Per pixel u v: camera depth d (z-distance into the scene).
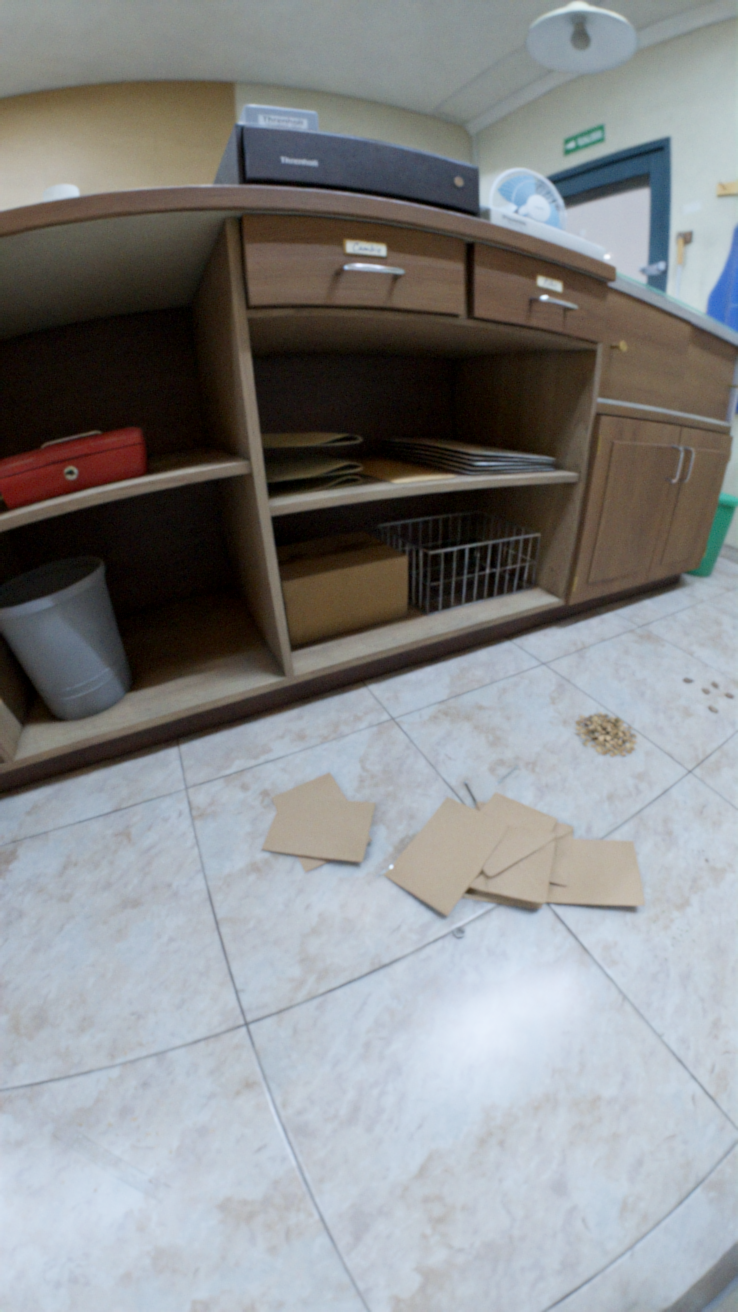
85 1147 0.284
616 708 0.880
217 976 0.477
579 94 1.078
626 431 0.871
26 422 0.777
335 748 0.827
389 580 0.972
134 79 0.964
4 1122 0.282
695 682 0.939
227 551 1.189
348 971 0.486
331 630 0.975
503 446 1.109
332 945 0.516
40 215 0.287
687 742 0.776
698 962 0.435
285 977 0.479
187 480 0.592
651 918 0.500
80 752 0.771
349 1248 0.227
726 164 0.840
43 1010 0.410
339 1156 0.307
